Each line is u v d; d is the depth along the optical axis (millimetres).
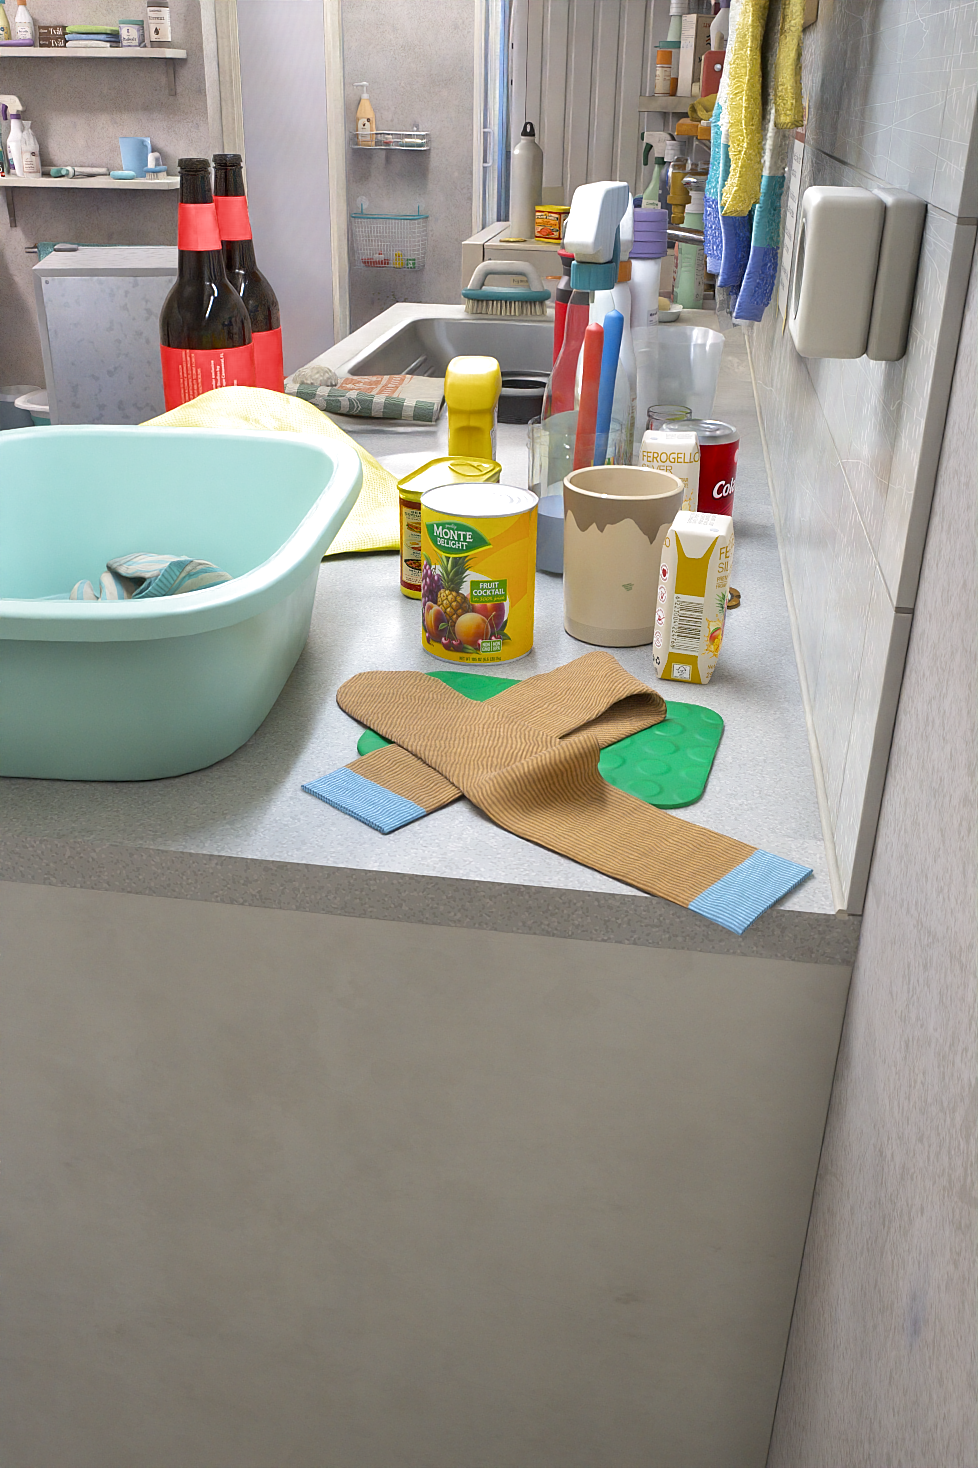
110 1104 726
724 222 894
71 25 4372
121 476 940
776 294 1426
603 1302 734
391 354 1938
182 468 936
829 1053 637
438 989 656
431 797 689
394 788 698
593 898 619
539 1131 686
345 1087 694
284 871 639
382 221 5453
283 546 706
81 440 934
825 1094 648
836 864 636
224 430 937
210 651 669
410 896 634
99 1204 762
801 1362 671
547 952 636
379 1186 721
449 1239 731
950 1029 417
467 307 2185
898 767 542
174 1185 746
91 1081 720
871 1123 537
